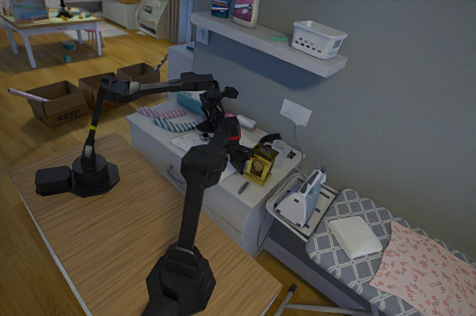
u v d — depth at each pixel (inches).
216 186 41.41
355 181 47.32
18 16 117.20
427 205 41.17
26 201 37.06
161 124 49.83
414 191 41.56
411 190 41.79
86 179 39.23
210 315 29.85
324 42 34.54
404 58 35.15
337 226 35.67
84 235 34.70
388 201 44.97
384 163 42.73
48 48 147.60
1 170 76.94
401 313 28.46
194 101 54.54
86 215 37.04
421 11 31.99
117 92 32.83
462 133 34.51
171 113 53.30
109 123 103.32
